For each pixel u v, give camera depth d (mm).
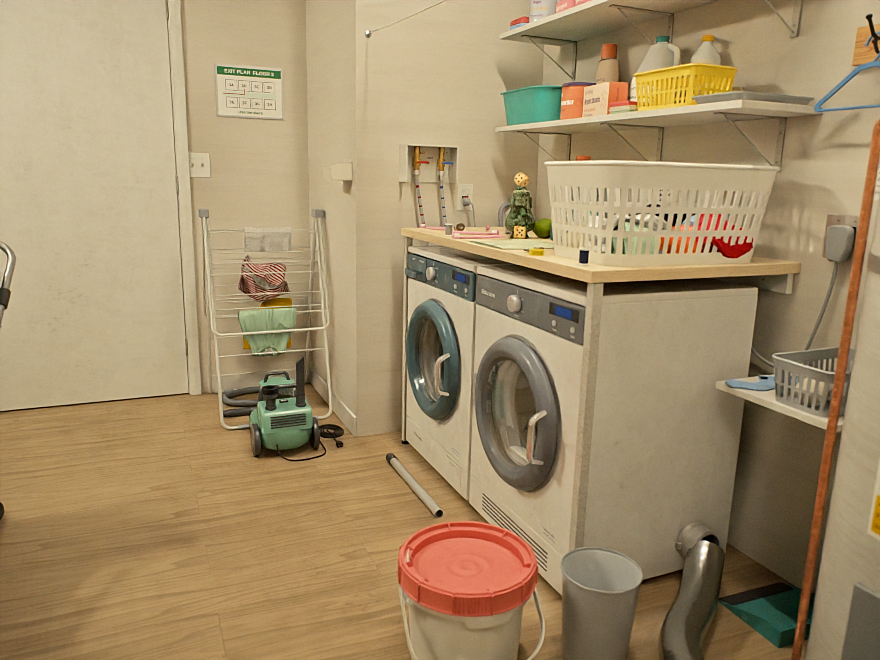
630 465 1827
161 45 3131
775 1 1904
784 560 1997
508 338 1981
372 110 2732
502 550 1670
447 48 2803
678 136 2276
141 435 2952
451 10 2776
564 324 1748
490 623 1460
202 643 1666
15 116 2964
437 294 2504
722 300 1836
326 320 3369
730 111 1779
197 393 3507
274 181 3457
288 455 2784
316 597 1858
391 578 1955
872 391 1209
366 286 2876
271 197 3468
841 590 1287
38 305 3150
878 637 1198
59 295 3176
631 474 1835
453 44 2809
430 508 2335
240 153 3365
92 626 1718
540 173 3068
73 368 3264
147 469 2621
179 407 3311
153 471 2605
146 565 1987
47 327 3183
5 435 2914
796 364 1568
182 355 3454
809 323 1872
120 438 2914
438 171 2842
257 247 3219
